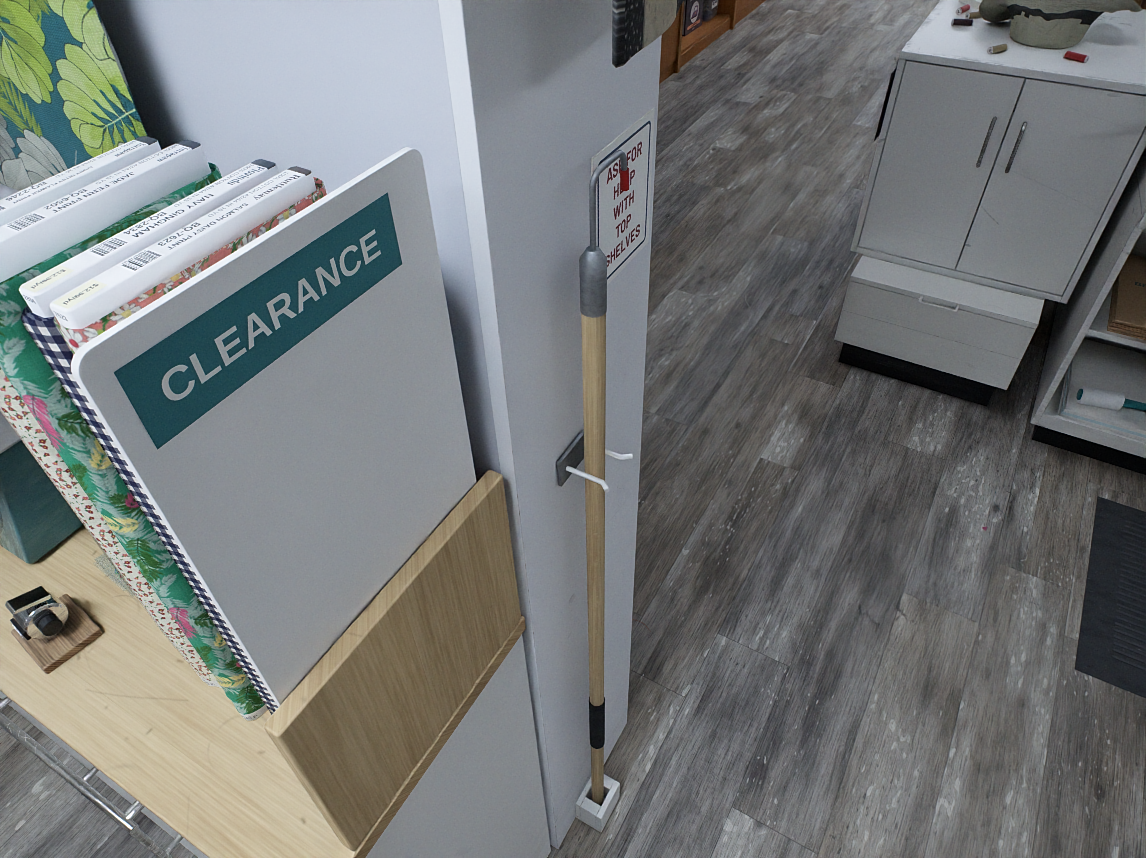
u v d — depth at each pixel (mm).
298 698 601
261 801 798
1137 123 1881
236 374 453
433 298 598
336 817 702
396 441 619
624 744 1695
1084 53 1991
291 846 766
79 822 1612
